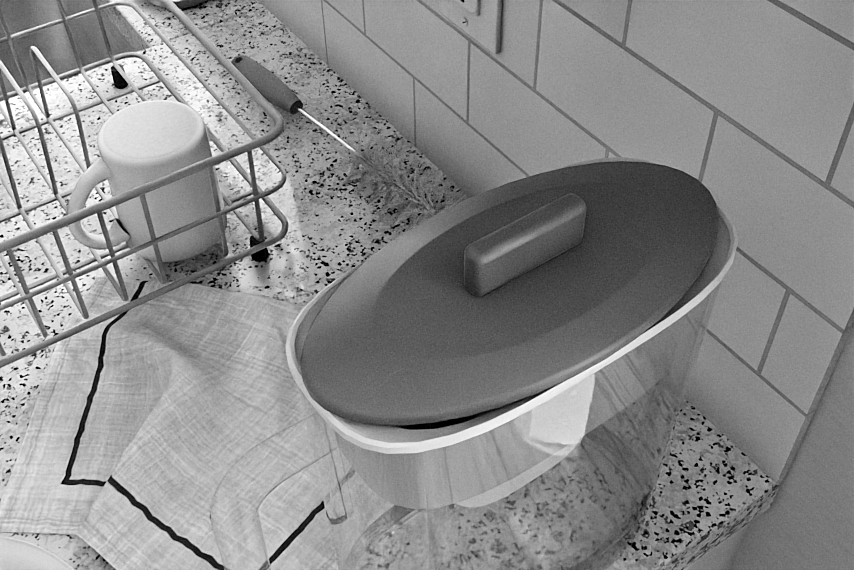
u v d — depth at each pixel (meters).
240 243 0.809
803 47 0.484
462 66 0.762
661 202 0.462
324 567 0.613
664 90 0.581
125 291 0.722
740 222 0.574
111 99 0.911
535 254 0.425
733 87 0.534
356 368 0.400
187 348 0.729
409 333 0.409
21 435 0.683
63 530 0.632
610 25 0.597
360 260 0.794
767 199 0.548
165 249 0.751
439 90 0.808
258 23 1.028
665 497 0.646
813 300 0.551
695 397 0.687
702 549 0.646
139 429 0.684
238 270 0.788
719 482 0.653
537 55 0.673
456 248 0.442
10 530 0.632
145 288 0.767
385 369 0.399
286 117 0.921
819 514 0.644
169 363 0.695
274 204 0.805
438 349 0.403
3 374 0.719
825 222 0.520
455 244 0.444
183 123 0.723
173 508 0.640
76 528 0.633
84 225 0.825
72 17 0.902
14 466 0.665
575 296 0.422
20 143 0.899
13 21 1.258
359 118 0.919
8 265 0.762
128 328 0.732
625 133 0.629
